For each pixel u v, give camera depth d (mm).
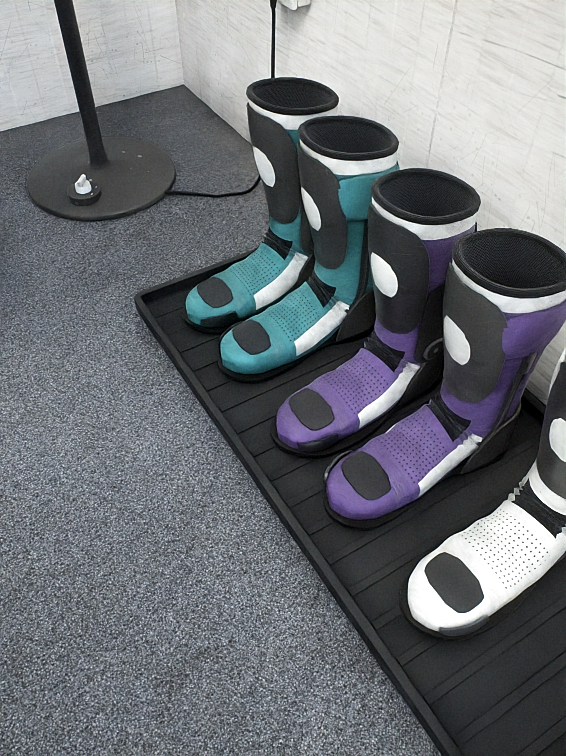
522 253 774
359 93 1160
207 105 1729
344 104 1211
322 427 946
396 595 843
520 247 769
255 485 958
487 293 681
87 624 823
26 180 1486
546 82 829
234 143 1597
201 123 1661
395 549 886
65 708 758
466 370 788
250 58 1440
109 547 892
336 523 911
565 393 638
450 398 866
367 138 946
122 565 875
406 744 735
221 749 731
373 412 976
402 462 893
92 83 1674
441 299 867
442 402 887
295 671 787
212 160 1545
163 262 1295
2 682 777
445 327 773
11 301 1218
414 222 753
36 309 1204
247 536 904
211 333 1156
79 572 868
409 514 918
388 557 878
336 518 890
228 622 825
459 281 700
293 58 1293
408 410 1041
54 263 1291
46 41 1555
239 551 889
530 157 894
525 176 914
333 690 773
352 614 803
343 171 862
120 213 1384
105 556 883
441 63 966
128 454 993
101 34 1610
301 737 740
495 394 823
